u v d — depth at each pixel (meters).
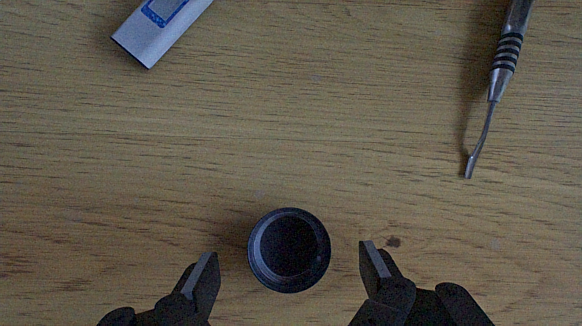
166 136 0.198
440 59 0.207
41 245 0.190
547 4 0.212
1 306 0.187
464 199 0.199
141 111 0.199
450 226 0.197
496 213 0.199
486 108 0.204
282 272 0.188
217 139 0.199
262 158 0.198
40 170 0.194
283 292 0.175
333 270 0.193
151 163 0.196
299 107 0.202
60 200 0.193
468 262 0.196
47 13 0.203
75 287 0.189
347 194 0.197
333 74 0.204
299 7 0.207
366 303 0.107
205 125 0.199
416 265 0.195
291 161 0.198
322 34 0.206
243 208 0.195
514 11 0.199
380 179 0.199
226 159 0.198
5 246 0.190
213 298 0.154
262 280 0.177
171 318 0.113
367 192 0.198
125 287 0.189
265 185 0.197
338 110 0.202
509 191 0.200
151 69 0.201
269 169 0.198
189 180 0.196
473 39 0.208
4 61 0.200
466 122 0.203
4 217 0.191
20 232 0.191
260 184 0.197
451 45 0.208
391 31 0.208
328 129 0.201
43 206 0.192
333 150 0.200
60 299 0.188
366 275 0.152
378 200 0.198
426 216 0.197
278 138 0.200
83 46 0.202
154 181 0.195
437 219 0.197
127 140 0.197
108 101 0.199
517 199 0.200
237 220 0.194
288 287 0.178
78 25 0.203
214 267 0.160
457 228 0.197
